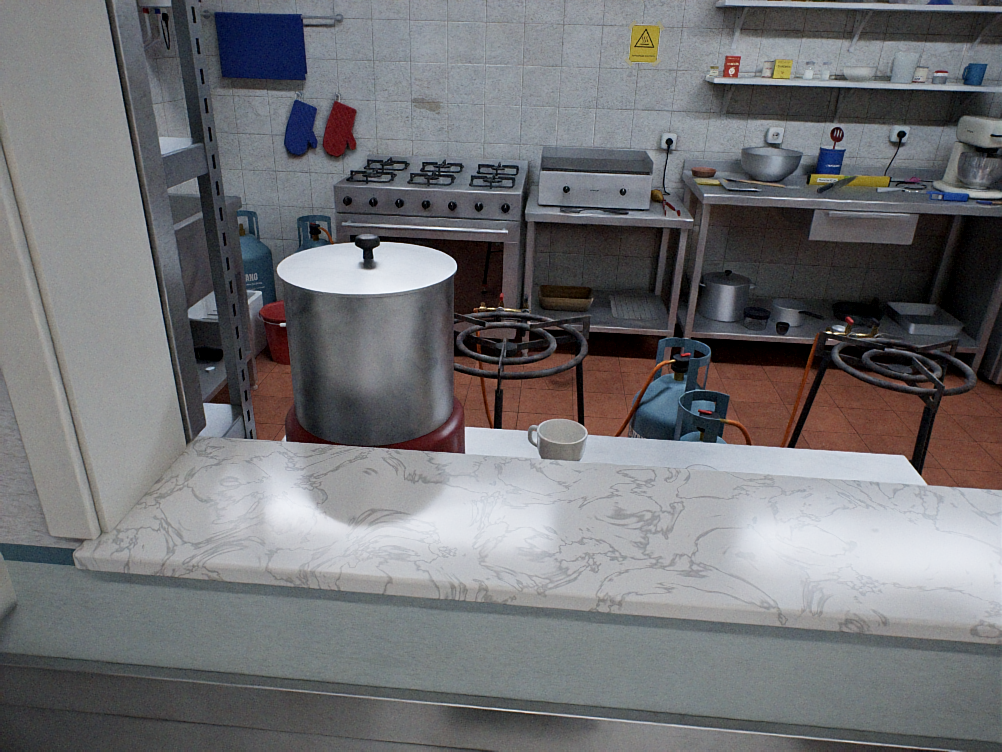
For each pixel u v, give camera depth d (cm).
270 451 78.9
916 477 122.0
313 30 382.7
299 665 70.7
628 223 345.7
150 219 69.6
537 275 429.4
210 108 102.7
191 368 79.0
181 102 374.2
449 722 70.1
